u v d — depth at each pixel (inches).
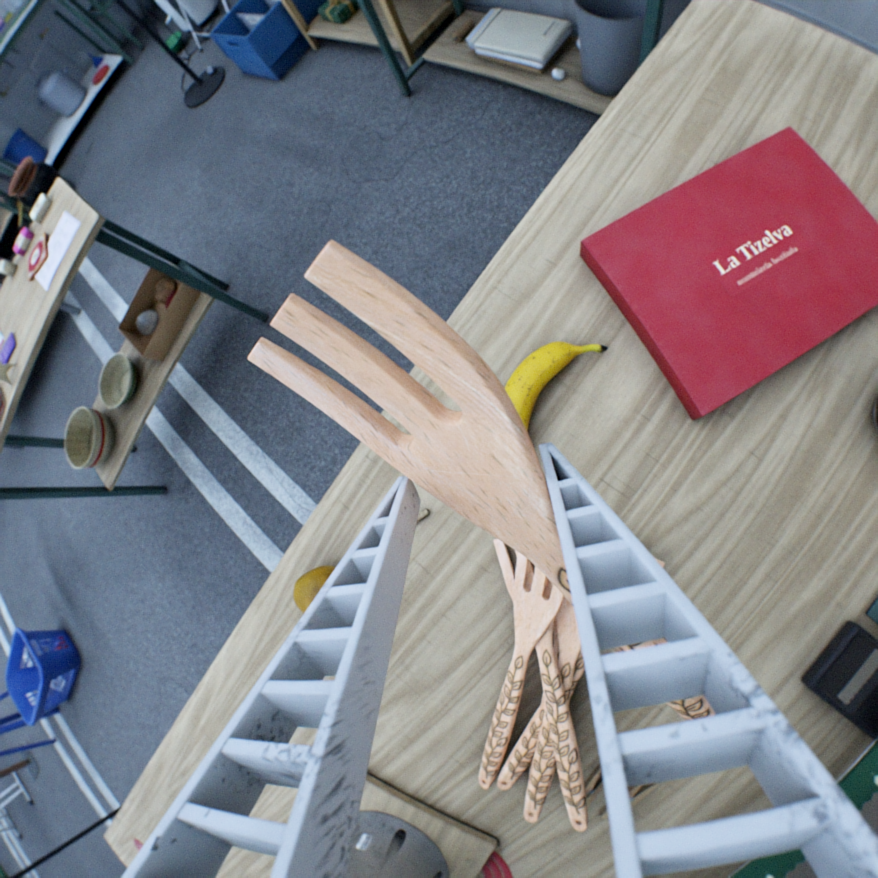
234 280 66.80
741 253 13.38
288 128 67.58
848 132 12.99
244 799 2.56
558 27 45.81
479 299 17.73
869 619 11.63
